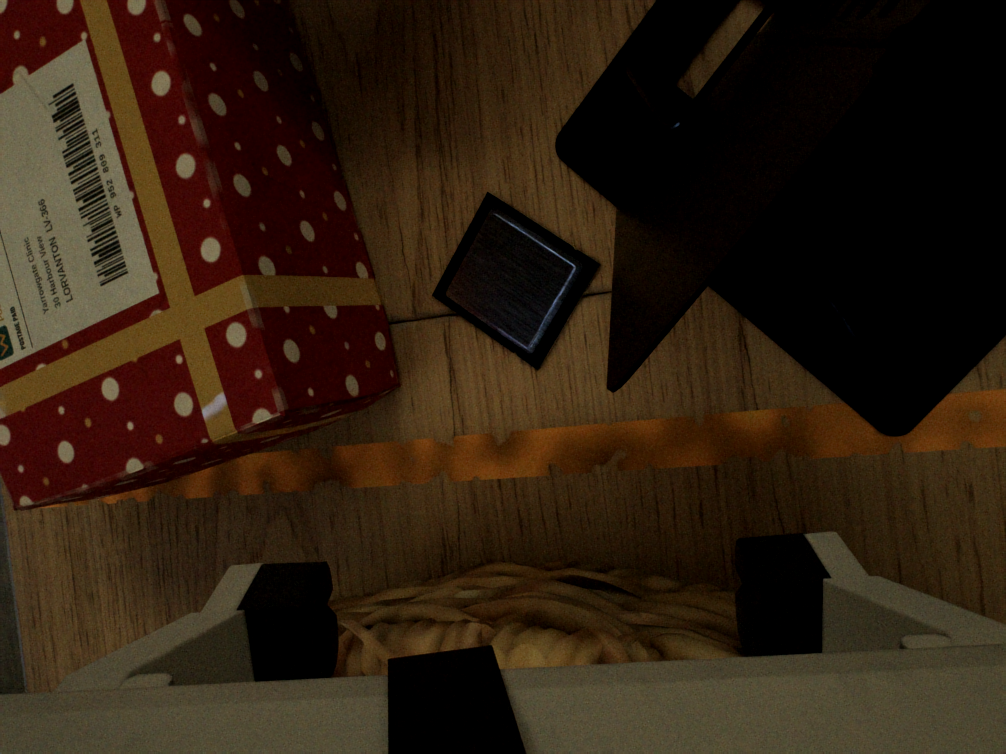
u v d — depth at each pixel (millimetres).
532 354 395
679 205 245
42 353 385
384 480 429
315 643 144
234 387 348
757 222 164
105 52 363
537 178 391
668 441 375
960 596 336
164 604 486
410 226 416
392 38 415
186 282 354
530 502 401
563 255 386
